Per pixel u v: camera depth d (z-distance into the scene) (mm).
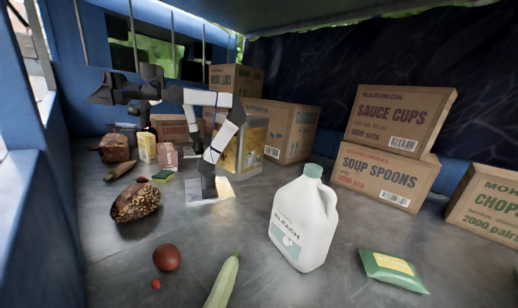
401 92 794
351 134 983
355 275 504
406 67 1084
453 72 955
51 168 326
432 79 1003
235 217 678
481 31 875
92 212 616
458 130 972
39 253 180
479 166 803
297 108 1123
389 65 1139
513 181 664
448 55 952
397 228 730
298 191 483
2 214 160
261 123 944
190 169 1026
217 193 786
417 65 1038
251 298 416
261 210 738
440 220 824
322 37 1396
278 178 1049
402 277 472
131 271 442
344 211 802
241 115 721
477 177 725
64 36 1184
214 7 1437
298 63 1561
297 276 481
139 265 459
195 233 581
